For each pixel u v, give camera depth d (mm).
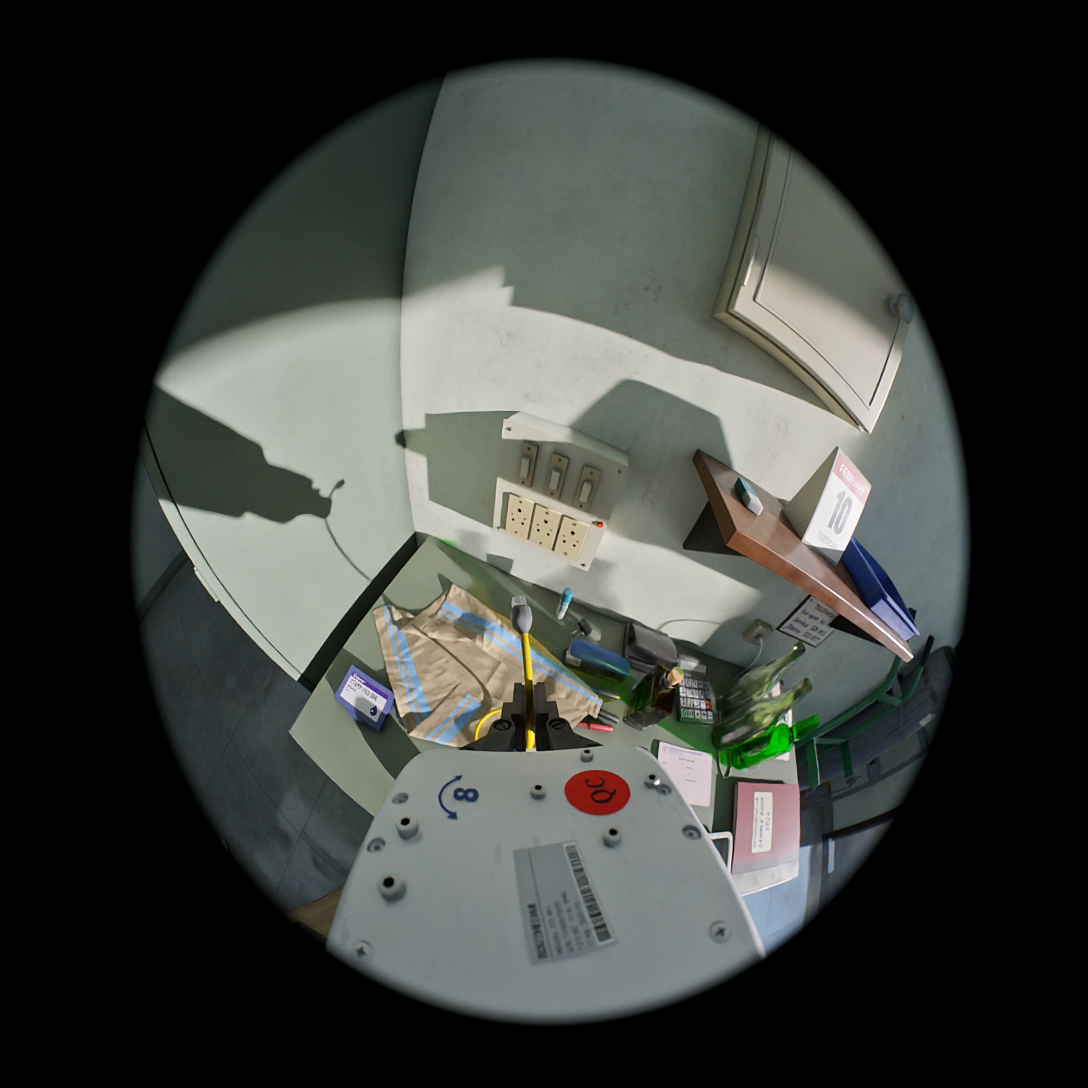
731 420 311
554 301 299
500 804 54
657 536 464
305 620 347
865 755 361
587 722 434
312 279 163
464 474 521
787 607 440
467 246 268
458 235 257
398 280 300
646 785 60
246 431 168
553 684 471
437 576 583
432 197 215
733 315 194
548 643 540
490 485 517
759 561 211
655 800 54
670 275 233
